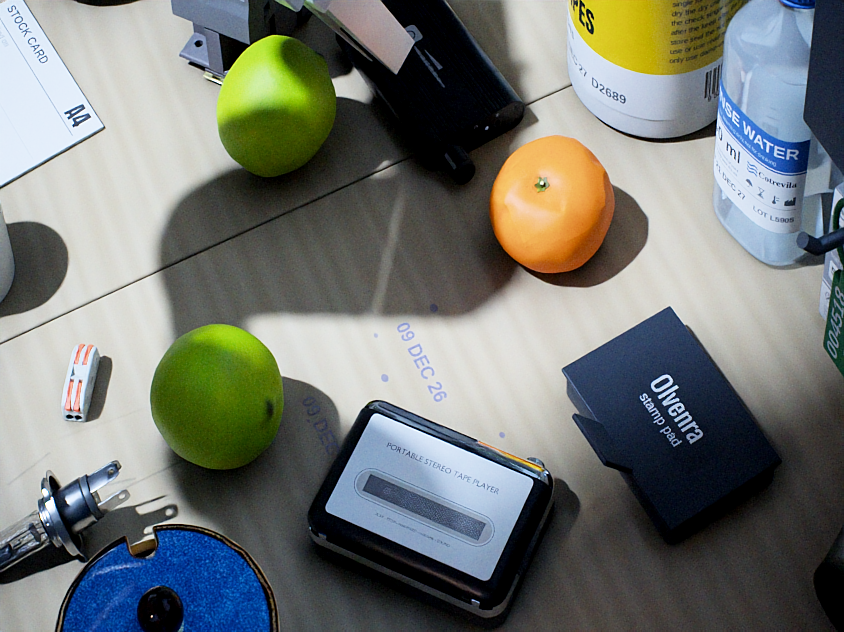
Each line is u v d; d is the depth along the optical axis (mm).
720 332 1146
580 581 1060
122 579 938
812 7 1063
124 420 1131
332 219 1205
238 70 1192
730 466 1074
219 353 1067
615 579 1060
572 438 1111
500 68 1268
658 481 1071
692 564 1063
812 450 1099
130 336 1163
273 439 1094
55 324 1171
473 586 1032
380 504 1061
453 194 1212
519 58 1272
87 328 1168
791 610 1044
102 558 947
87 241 1205
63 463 1116
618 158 1222
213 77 1275
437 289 1173
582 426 1070
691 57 1182
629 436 1088
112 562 944
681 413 1095
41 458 1119
